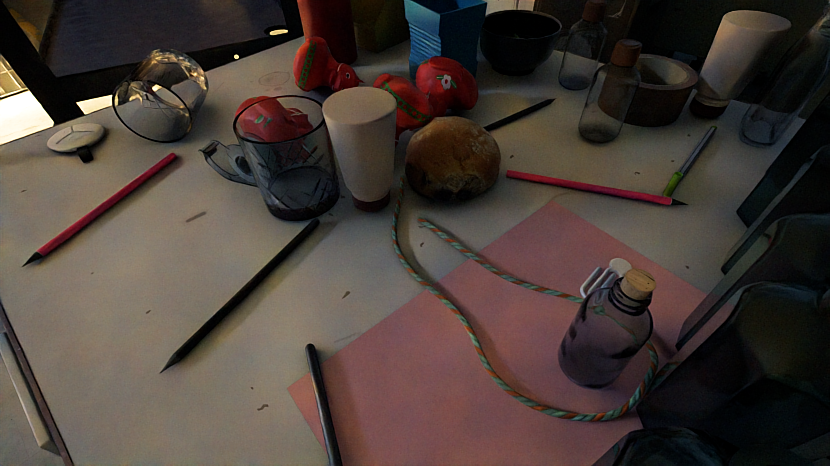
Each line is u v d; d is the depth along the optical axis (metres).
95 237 0.381
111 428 0.261
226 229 0.385
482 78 0.593
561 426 0.256
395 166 0.449
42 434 0.296
